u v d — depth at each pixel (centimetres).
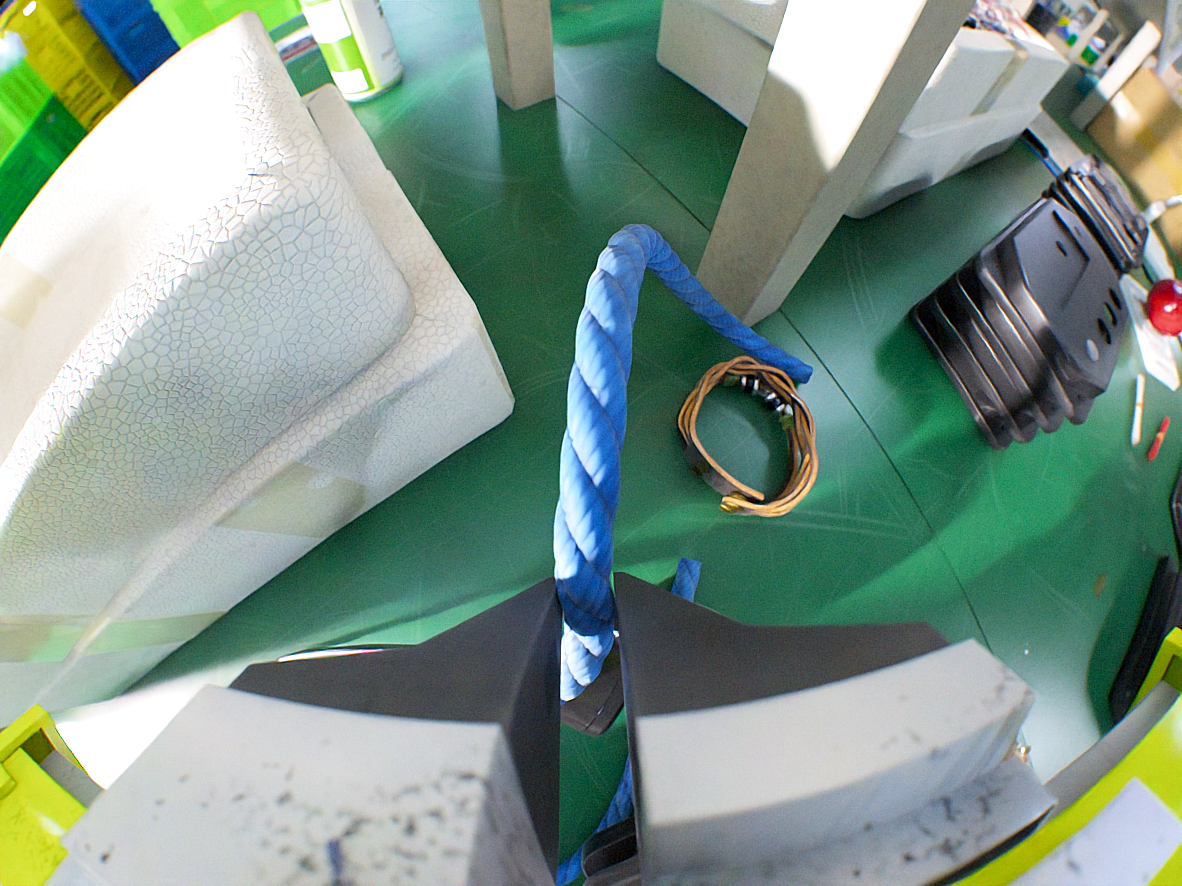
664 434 22.8
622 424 8.1
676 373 23.6
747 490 19.5
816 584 20.9
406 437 17.4
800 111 11.1
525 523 21.6
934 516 21.7
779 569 21.1
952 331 21.5
